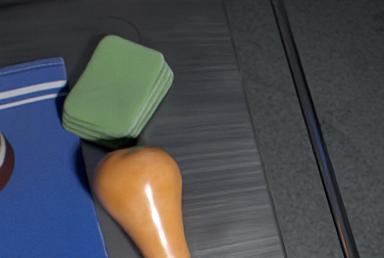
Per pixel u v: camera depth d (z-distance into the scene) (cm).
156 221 30.9
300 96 46.4
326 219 137.8
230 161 39.4
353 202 143.3
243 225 37.8
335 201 43.3
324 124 149.7
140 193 29.8
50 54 36.7
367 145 153.0
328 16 167.8
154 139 37.5
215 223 37.0
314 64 157.2
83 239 32.6
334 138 149.2
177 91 39.8
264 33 154.2
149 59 37.2
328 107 152.7
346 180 145.2
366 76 163.8
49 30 37.4
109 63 35.7
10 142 32.9
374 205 145.6
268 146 139.4
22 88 34.6
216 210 37.4
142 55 37.1
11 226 31.1
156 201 30.6
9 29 36.1
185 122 39.1
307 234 133.9
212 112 40.4
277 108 145.4
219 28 43.8
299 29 160.5
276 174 137.1
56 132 34.5
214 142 39.4
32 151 33.3
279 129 142.9
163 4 42.5
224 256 36.3
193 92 40.4
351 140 151.3
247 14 154.6
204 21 43.5
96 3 40.0
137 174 29.6
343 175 145.4
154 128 37.9
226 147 39.7
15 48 35.7
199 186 37.6
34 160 33.2
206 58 42.1
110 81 35.5
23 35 36.4
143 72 36.8
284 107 146.5
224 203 37.8
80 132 34.5
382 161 152.9
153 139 37.5
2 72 34.3
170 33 41.7
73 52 37.5
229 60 42.9
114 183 29.2
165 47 41.0
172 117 38.8
